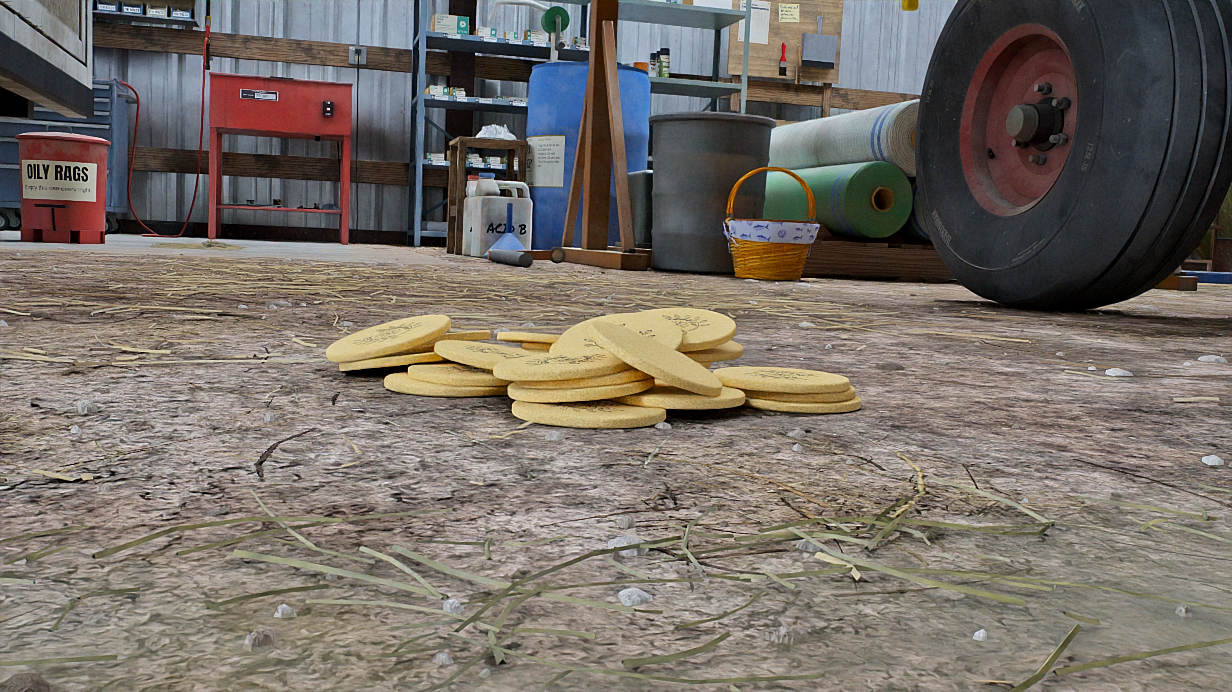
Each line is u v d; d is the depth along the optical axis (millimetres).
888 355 1231
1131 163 2070
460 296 1887
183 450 561
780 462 600
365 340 878
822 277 4186
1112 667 321
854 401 800
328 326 1245
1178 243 2196
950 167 2626
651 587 375
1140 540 468
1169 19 2074
